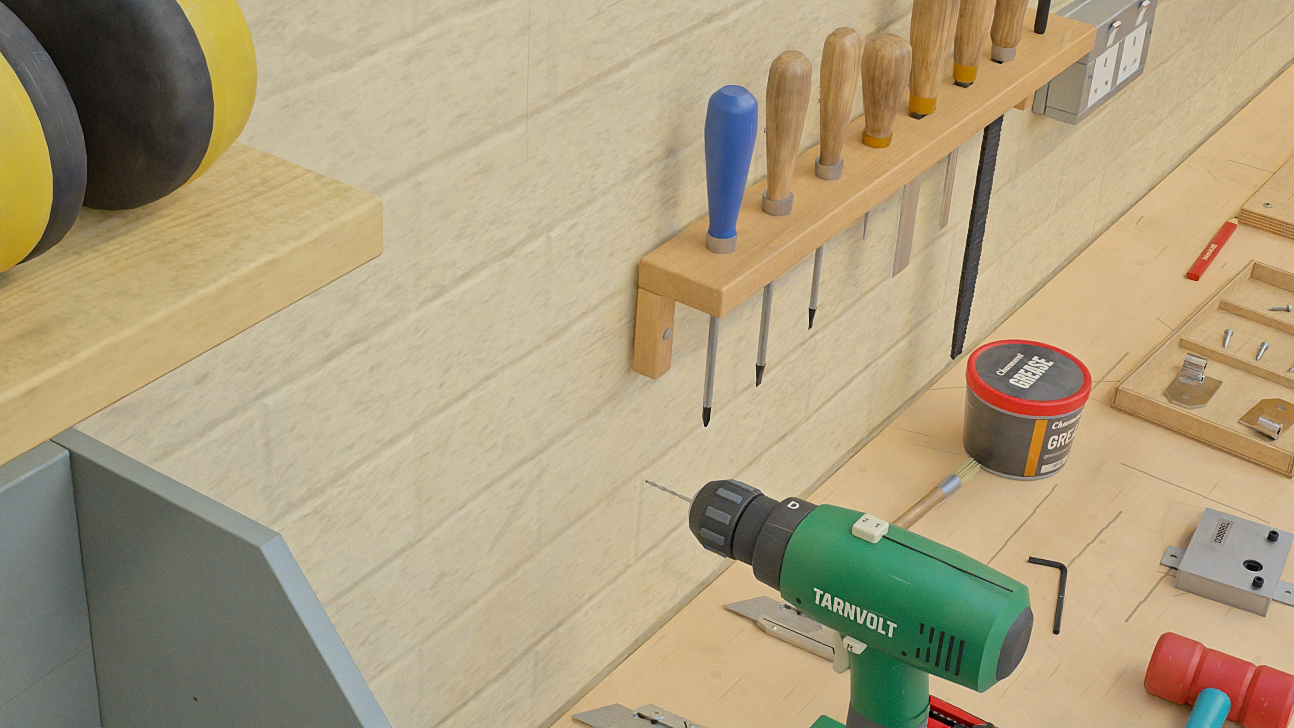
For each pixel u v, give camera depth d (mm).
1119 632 1425
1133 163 1976
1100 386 1709
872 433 1632
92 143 551
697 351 1313
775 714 1332
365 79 927
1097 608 1447
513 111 1038
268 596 781
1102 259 1907
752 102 1153
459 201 1025
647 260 1191
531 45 1031
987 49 1499
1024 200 1745
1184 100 2049
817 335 1469
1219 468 1611
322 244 575
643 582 1366
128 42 526
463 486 1125
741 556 1151
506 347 1112
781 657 1382
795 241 1225
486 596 1191
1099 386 1709
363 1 906
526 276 1104
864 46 1315
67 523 833
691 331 1295
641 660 1371
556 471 1209
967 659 1071
